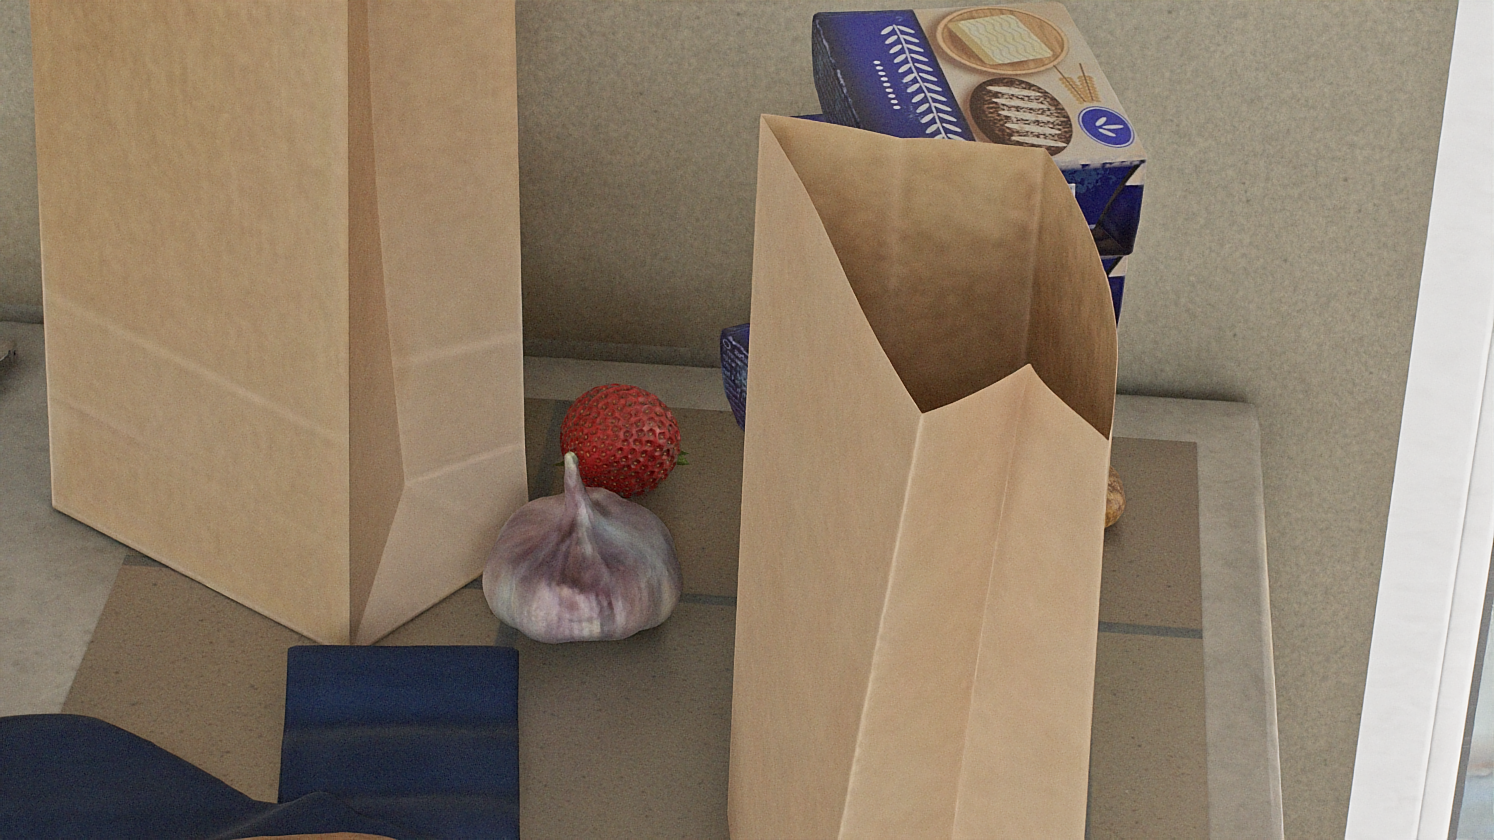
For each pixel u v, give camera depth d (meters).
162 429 1.142
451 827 1.042
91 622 1.142
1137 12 1.213
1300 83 1.221
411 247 1.109
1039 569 0.865
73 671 1.120
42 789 1.065
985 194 0.966
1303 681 1.343
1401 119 1.225
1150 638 1.147
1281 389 1.281
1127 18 1.214
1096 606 0.853
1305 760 1.361
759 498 0.984
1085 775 0.879
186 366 1.123
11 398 1.252
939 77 1.041
